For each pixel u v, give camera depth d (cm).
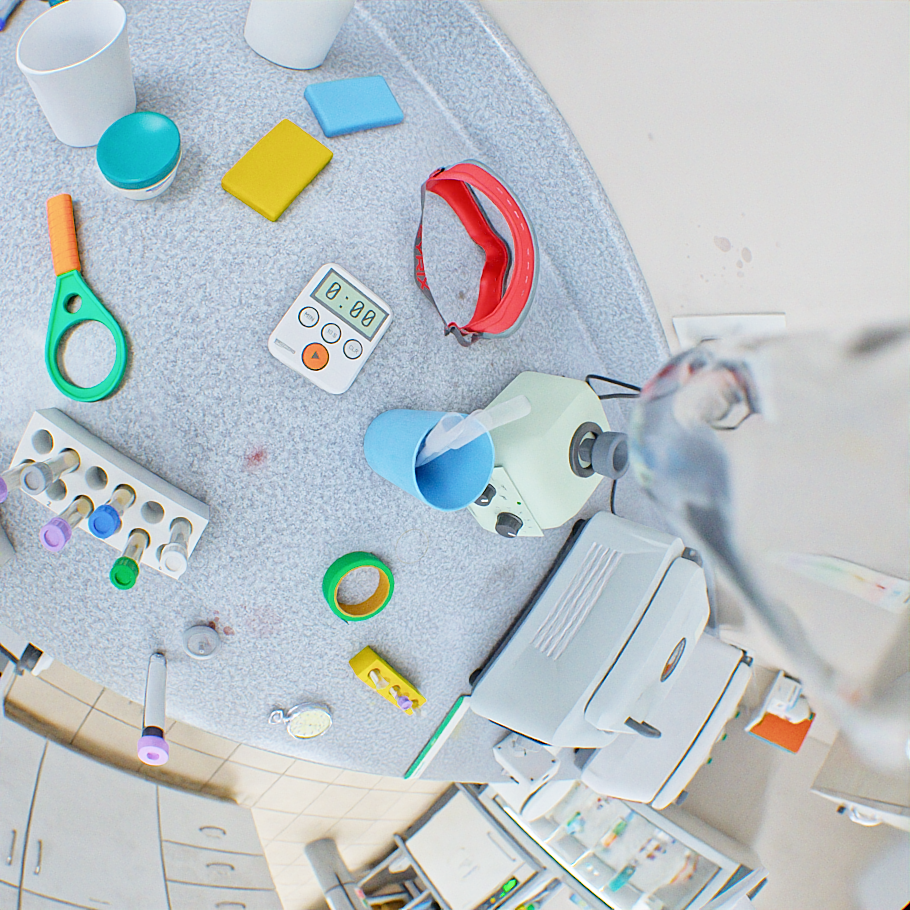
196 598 24.8
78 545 19.1
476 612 42.0
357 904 101.6
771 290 25.1
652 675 34.0
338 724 33.7
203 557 24.9
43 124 11.3
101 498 17.7
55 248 14.4
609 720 30.6
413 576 36.1
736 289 27.9
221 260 22.4
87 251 16.7
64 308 16.1
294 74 21.0
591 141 25.9
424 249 31.2
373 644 34.7
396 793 164.6
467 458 29.1
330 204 25.8
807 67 9.4
